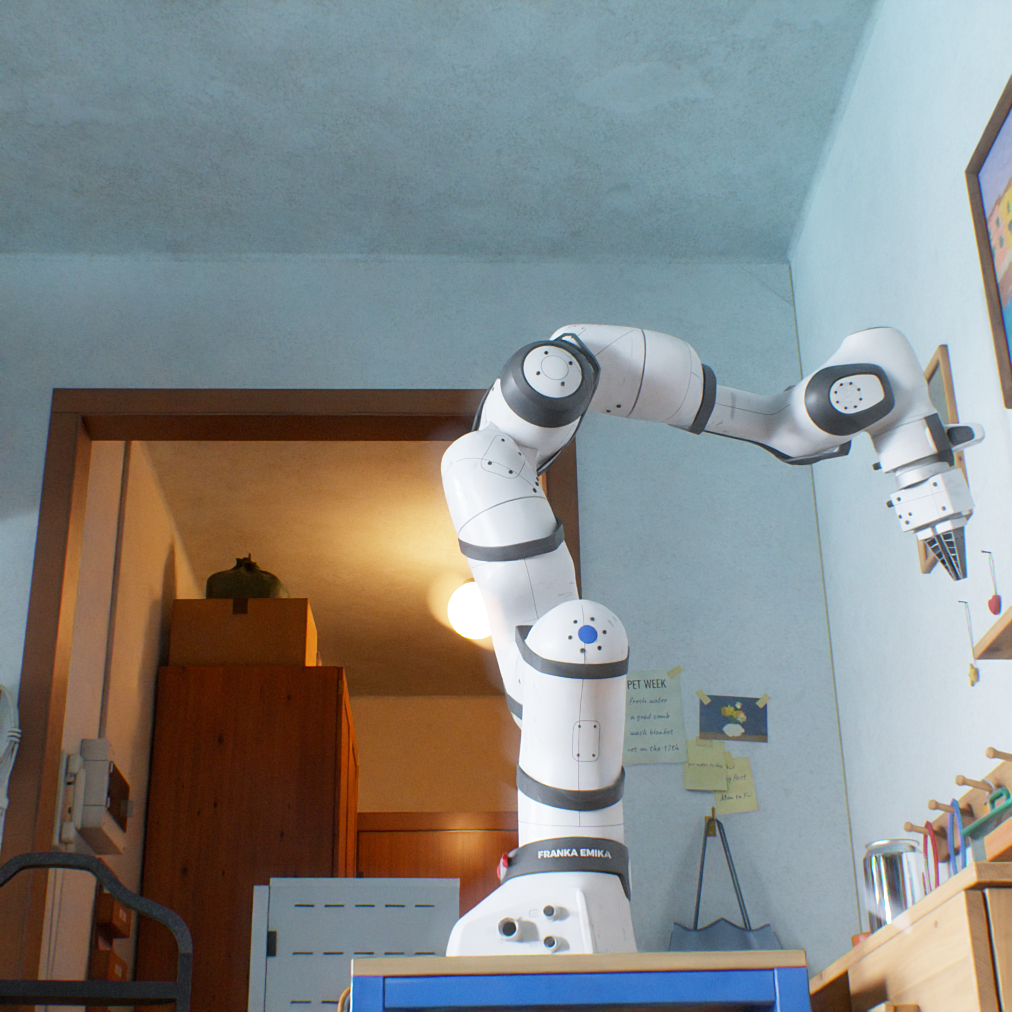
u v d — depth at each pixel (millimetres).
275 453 4952
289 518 5395
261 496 5234
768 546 3677
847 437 1976
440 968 1435
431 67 3337
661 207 3799
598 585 3626
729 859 3375
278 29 3227
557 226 3864
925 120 2886
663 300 3945
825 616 3609
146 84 3375
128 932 4405
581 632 1647
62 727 3577
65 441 3735
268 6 3167
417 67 3336
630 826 3399
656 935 3306
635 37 3261
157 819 4908
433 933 3196
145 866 4848
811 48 3298
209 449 4922
